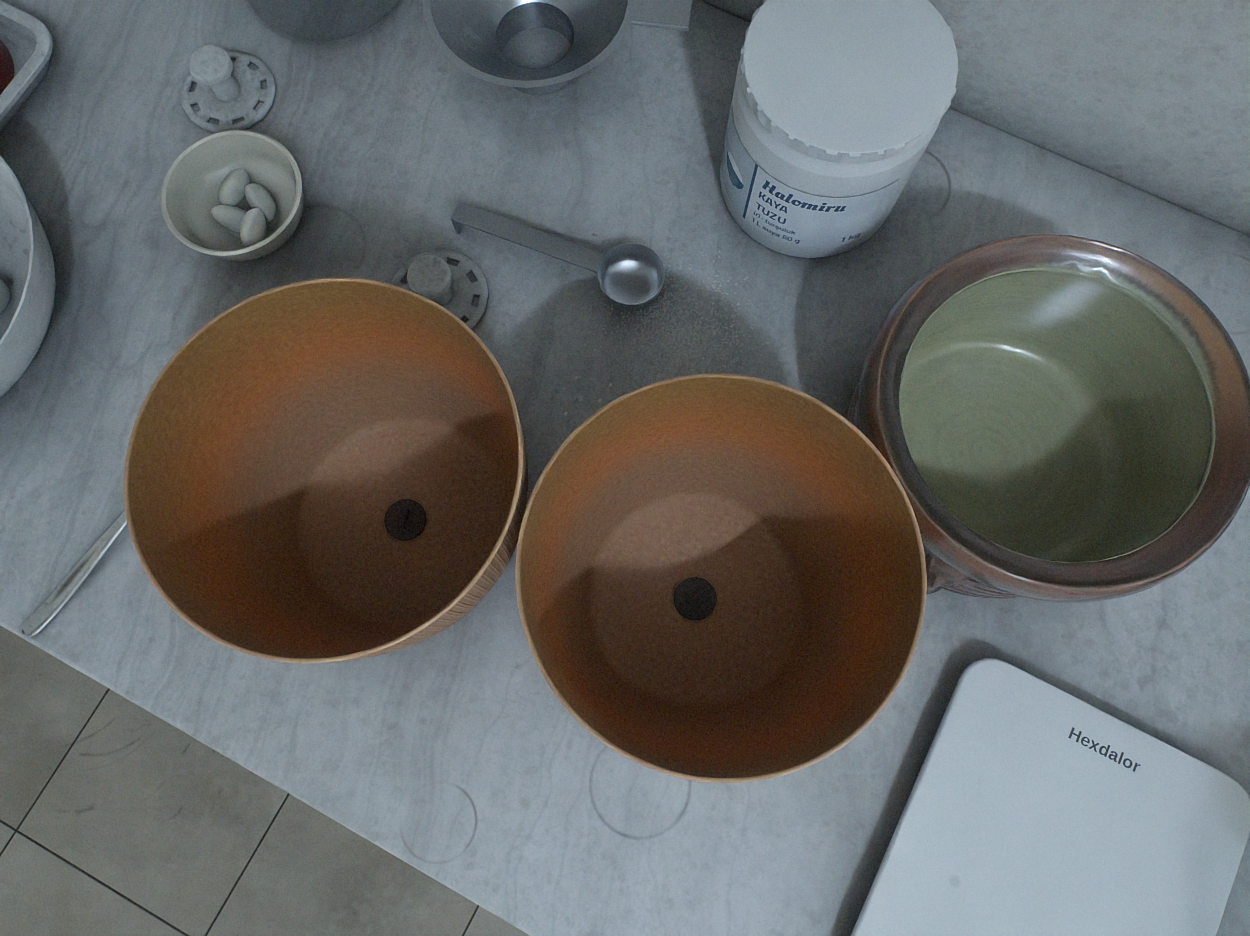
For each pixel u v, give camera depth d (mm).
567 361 564
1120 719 508
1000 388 548
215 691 516
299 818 1309
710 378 401
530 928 484
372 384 512
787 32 481
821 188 496
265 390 471
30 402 560
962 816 479
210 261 583
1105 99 543
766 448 467
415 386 514
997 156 597
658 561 528
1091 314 500
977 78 575
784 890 488
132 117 609
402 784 503
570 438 393
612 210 589
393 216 590
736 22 624
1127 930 465
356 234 587
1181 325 460
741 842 494
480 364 437
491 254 582
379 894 1283
